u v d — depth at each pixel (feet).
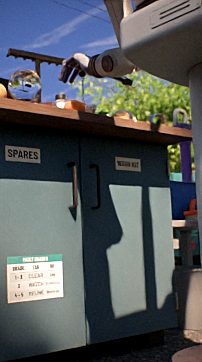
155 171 6.063
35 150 5.003
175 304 5.980
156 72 3.452
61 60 8.109
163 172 6.151
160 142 6.075
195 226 6.519
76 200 5.090
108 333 5.300
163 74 3.499
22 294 4.709
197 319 6.865
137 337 5.986
